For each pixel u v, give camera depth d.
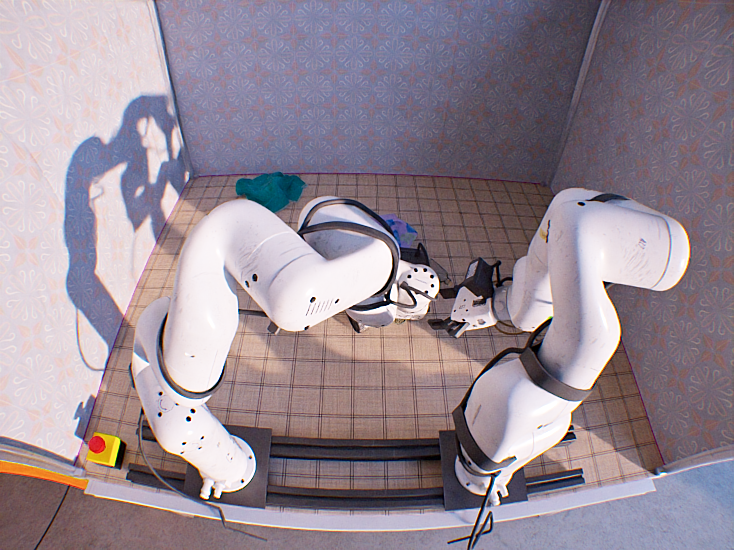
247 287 0.403
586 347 0.361
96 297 0.854
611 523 1.226
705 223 0.670
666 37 0.740
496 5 0.976
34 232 0.617
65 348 0.714
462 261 1.187
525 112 1.262
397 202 1.367
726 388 0.608
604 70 0.997
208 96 1.203
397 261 0.469
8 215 0.555
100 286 0.874
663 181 0.801
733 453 0.577
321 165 1.445
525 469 0.767
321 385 0.904
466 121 1.303
